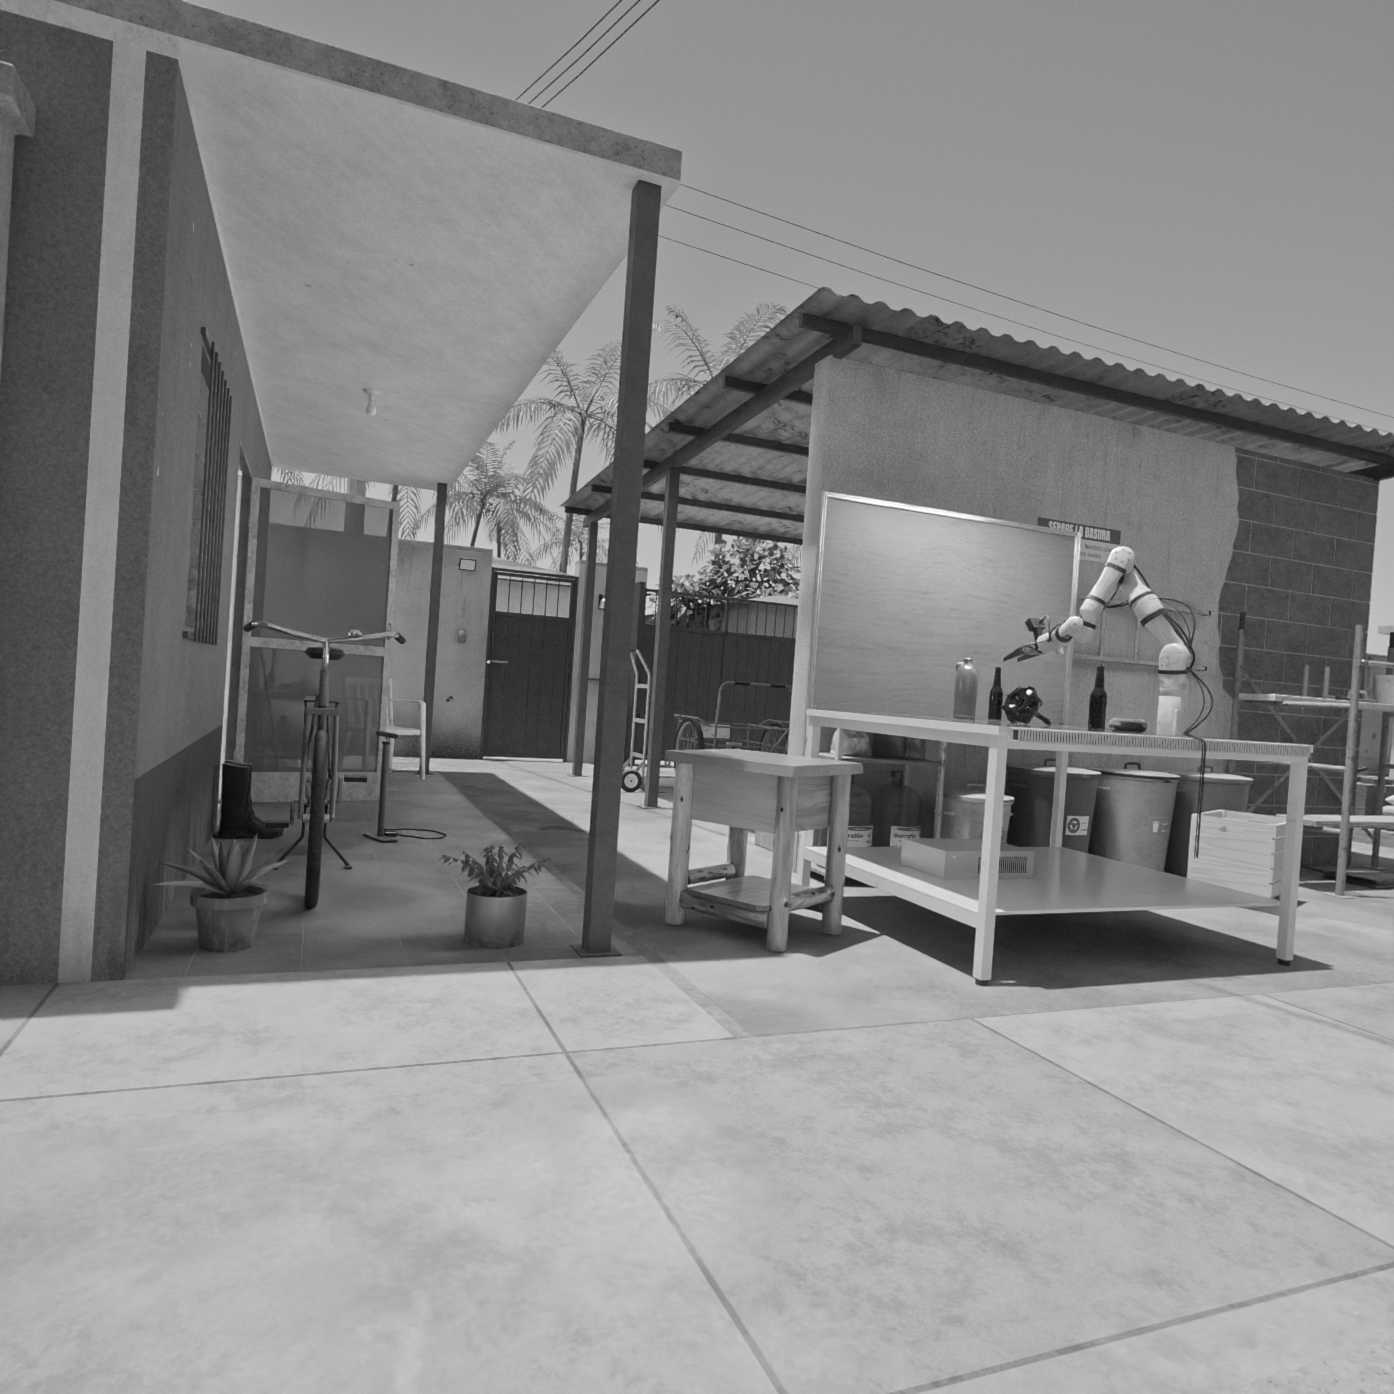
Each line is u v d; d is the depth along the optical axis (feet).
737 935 11.457
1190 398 18.115
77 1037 7.138
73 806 8.257
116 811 8.382
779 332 16.220
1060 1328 4.529
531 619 33.677
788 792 10.752
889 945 11.472
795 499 27.462
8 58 7.881
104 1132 5.760
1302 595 20.252
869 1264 4.940
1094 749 10.485
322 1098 6.408
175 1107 6.139
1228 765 19.245
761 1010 8.796
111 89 8.164
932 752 16.752
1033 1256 5.114
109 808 8.361
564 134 9.660
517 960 9.838
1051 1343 4.417
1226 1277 5.040
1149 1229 5.464
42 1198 5.028
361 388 18.383
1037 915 13.744
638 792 26.147
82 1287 4.349
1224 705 19.458
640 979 9.480
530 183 10.350
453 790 23.785
